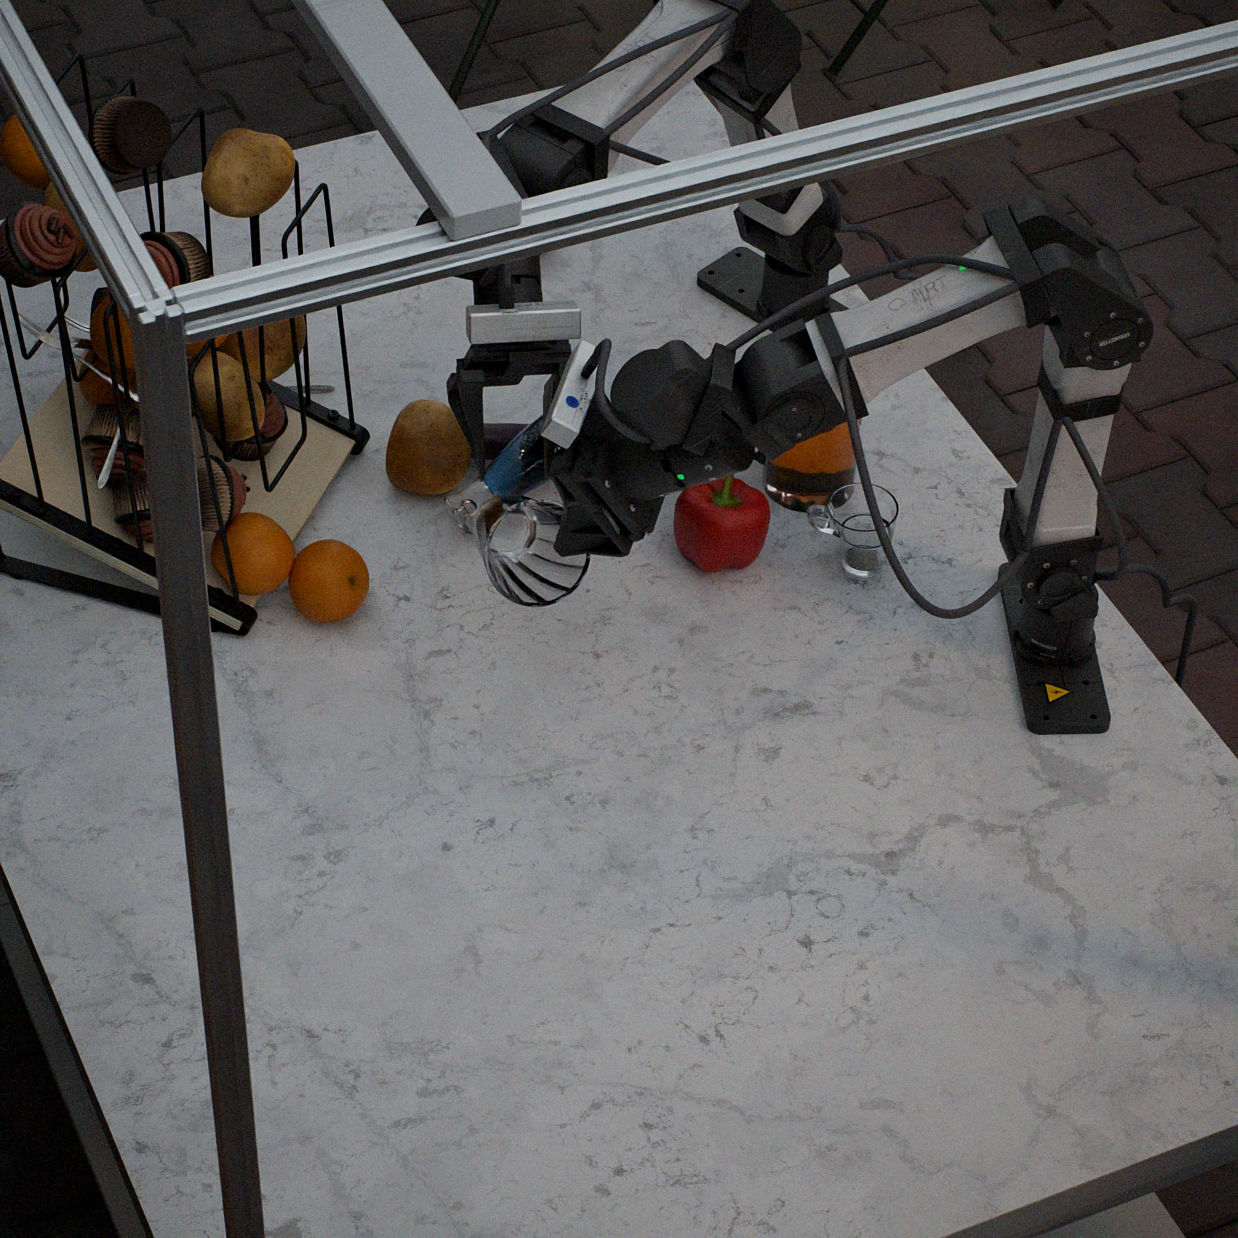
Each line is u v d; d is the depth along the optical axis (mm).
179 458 1482
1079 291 2372
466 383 2538
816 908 2491
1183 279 4253
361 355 2969
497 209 1463
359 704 2640
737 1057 2383
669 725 2632
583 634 2707
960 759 2612
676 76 2571
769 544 2795
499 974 2435
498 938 2461
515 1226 2268
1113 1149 2331
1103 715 2639
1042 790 2589
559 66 4576
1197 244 4310
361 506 2817
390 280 1464
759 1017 2411
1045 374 2493
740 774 2594
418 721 2628
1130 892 2512
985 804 2577
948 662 2694
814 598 2747
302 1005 2408
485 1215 2274
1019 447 3998
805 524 2815
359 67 1537
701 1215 2279
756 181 1526
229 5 4669
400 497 2827
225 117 4463
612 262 3082
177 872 2501
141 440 2695
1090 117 4517
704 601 2741
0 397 2912
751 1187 2298
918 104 1555
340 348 2976
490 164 1483
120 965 2432
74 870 2500
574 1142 2322
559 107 2584
